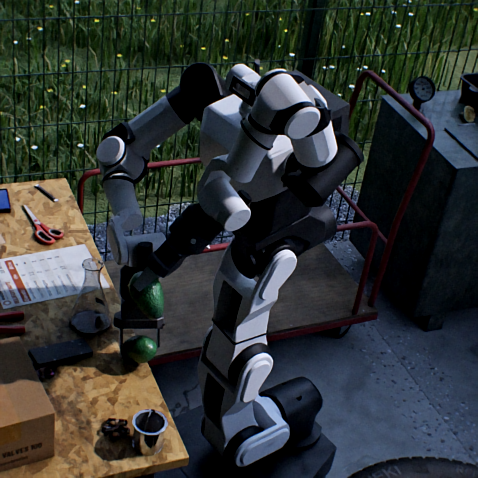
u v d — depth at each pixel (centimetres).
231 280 246.2
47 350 229.7
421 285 360.6
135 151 231.9
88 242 272.3
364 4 605.2
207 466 287.0
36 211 281.7
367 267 339.8
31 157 440.8
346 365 357.7
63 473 203.3
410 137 353.7
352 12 580.2
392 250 376.1
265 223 222.6
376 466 202.4
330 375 352.0
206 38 580.4
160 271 194.1
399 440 329.2
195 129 483.8
